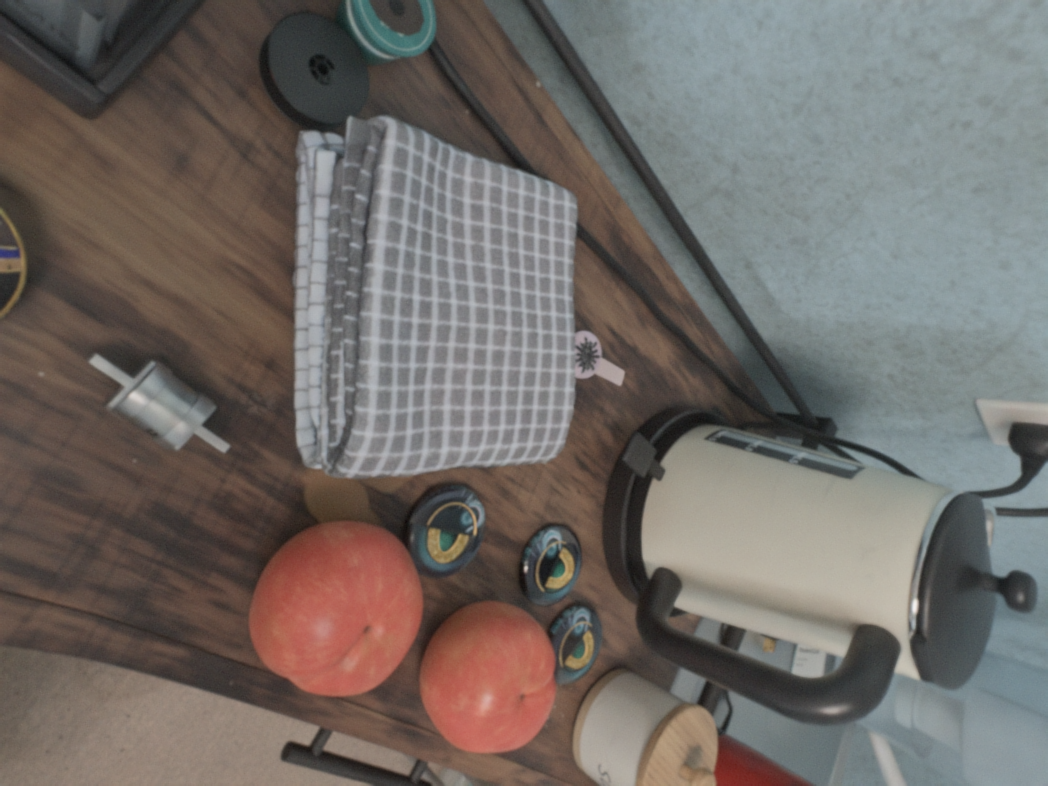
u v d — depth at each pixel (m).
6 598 0.267
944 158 0.371
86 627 0.284
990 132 0.349
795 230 0.474
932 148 0.369
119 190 0.277
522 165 0.408
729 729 0.680
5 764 0.987
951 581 0.354
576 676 0.475
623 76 0.431
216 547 0.314
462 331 0.315
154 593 0.298
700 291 0.600
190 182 0.294
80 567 0.280
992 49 0.319
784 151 0.419
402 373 0.291
